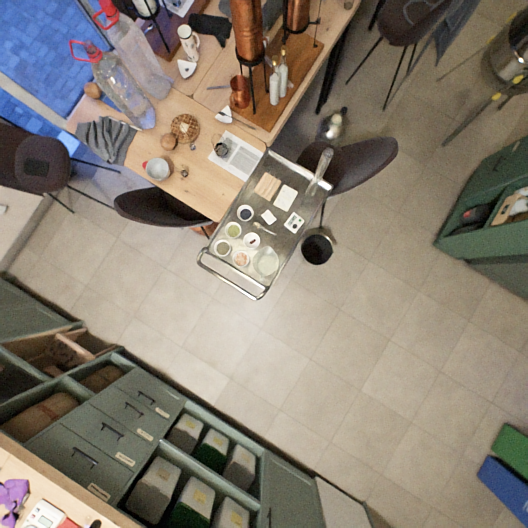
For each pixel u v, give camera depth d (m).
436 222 1.741
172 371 1.699
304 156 1.286
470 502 1.642
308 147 1.292
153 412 1.321
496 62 1.313
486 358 1.690
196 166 1.004
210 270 0.813
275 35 1.010
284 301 1.719
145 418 1.256
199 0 1.020
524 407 1.671
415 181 1.757
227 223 0.900
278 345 1.704
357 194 1.755
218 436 1.524
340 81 1.799
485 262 1.523
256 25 0.674
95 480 0.885
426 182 1.756
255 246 0.879
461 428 1.667
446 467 1.654
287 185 0.906
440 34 1.311
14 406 1.006
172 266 1.736
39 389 1.095
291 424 1.675
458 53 1.805
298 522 1.212
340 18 1.033
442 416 1.672
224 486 1.187
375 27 1.819
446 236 1.616
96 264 1.741
